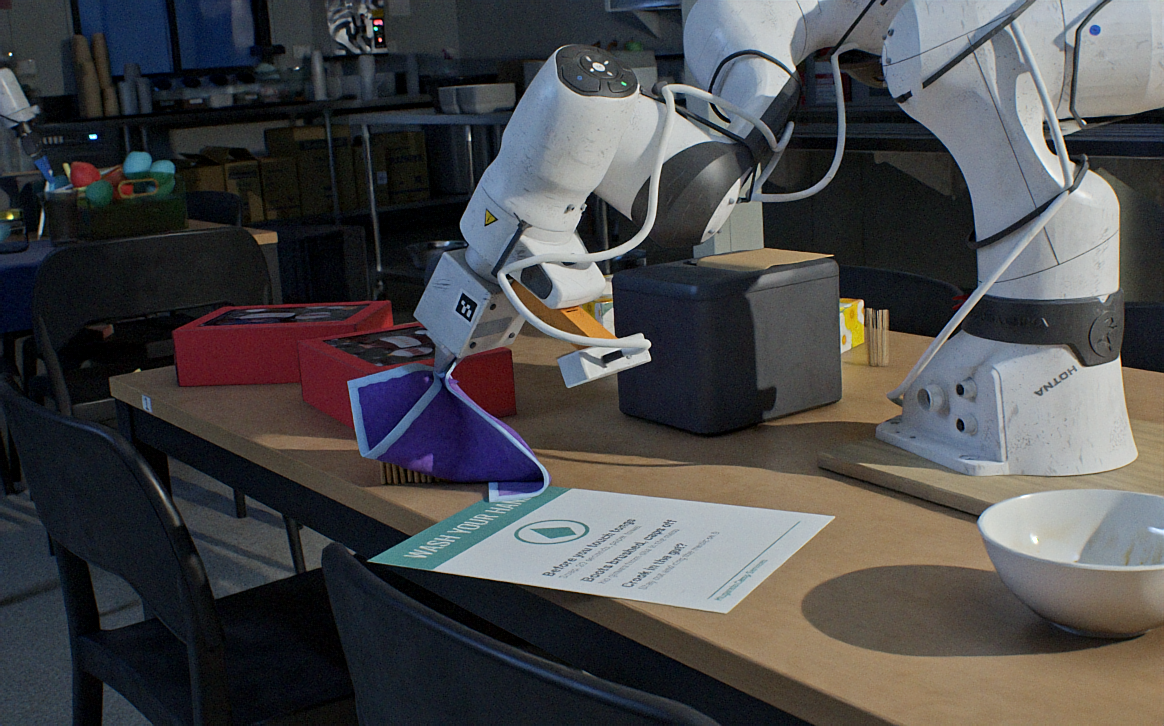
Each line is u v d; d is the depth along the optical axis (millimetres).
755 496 1198
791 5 1363
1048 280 1136
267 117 9082
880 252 3956
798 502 1175
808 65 7202
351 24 9080
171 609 1380
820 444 1338
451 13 9751
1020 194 1129
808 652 888
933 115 1138
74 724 1771
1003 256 1152
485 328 1220
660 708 703
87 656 1731
